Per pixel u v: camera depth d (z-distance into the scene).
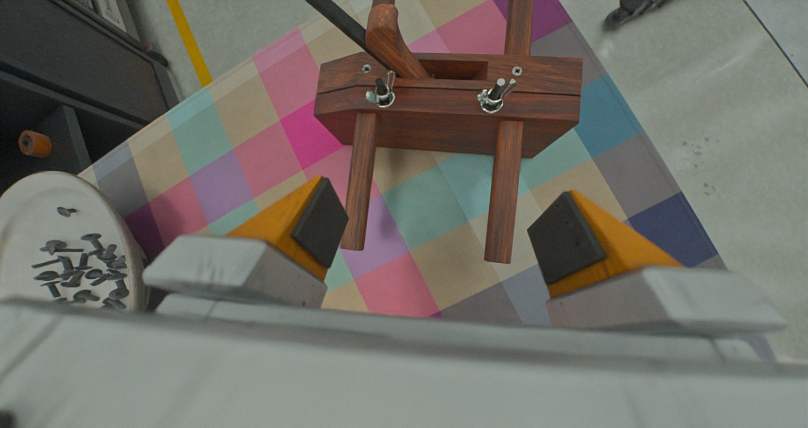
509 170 0.125
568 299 0.052
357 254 0.193
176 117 0.220
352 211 0.134
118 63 0.978
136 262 0.173
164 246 0.215
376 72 0.131
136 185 0.222
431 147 0.179
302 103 0.205
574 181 0.177
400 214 0.191
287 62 0.209
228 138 0.212
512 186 0.124
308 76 0.206
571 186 0.177
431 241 0.187
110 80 0.906
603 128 0.176
